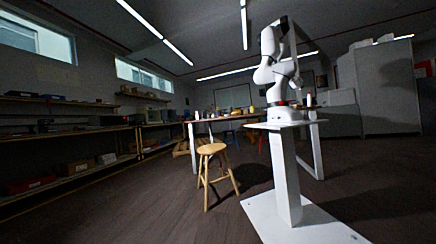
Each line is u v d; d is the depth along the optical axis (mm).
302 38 3041
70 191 1285
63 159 1703
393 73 1892
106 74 2352
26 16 1571
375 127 1976
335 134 2137
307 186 927
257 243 557
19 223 873
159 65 3595
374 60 1958
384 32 3182
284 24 633
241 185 1040
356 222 603
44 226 815
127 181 1375
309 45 3413
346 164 1202
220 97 5924
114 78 2488
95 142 2071
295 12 2211
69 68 1863
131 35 2321
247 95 5473
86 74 2055
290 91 4919
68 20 1878
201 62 3699
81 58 2015
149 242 620
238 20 2083
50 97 1496
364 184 878
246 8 1870
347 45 3657
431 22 2975
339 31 2923
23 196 1052
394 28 3053
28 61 1514
